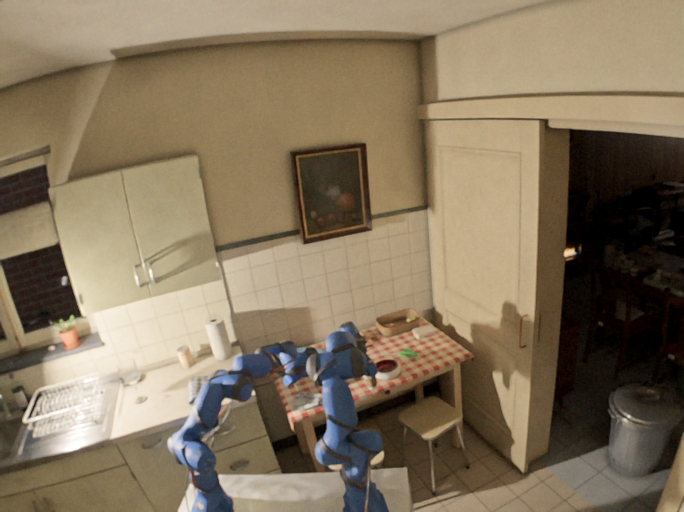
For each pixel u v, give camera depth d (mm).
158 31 1333
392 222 2742
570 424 2806
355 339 1781
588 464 2573
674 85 1244
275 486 1708
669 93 1269
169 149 1863
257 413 1983
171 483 1796
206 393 1485
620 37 1351
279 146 2192
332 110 2293
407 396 3254
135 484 1680
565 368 2866
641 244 6846
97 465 1543
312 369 1440
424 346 2599
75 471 1477
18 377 1620
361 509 1525
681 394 3155
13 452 1320
